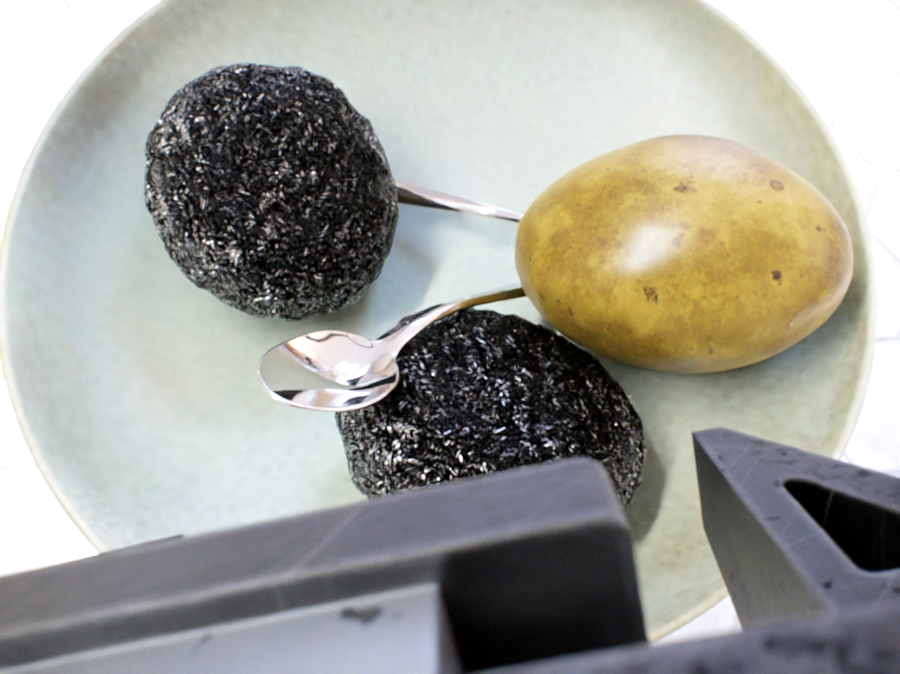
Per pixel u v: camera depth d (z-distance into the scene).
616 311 0.196
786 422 0.216
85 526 0.184
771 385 0.226
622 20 0.276
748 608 0.090
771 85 0.250
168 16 0.255
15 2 0.347
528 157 0.284
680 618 0.177
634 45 0.276
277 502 0.220
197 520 0.209
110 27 0.342
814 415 0.211
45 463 0.191
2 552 0.249
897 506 0.076
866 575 0.067
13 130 0.318
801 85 0.335
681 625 0.177
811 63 0.340
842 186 0.230
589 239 0.197
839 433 0.198
